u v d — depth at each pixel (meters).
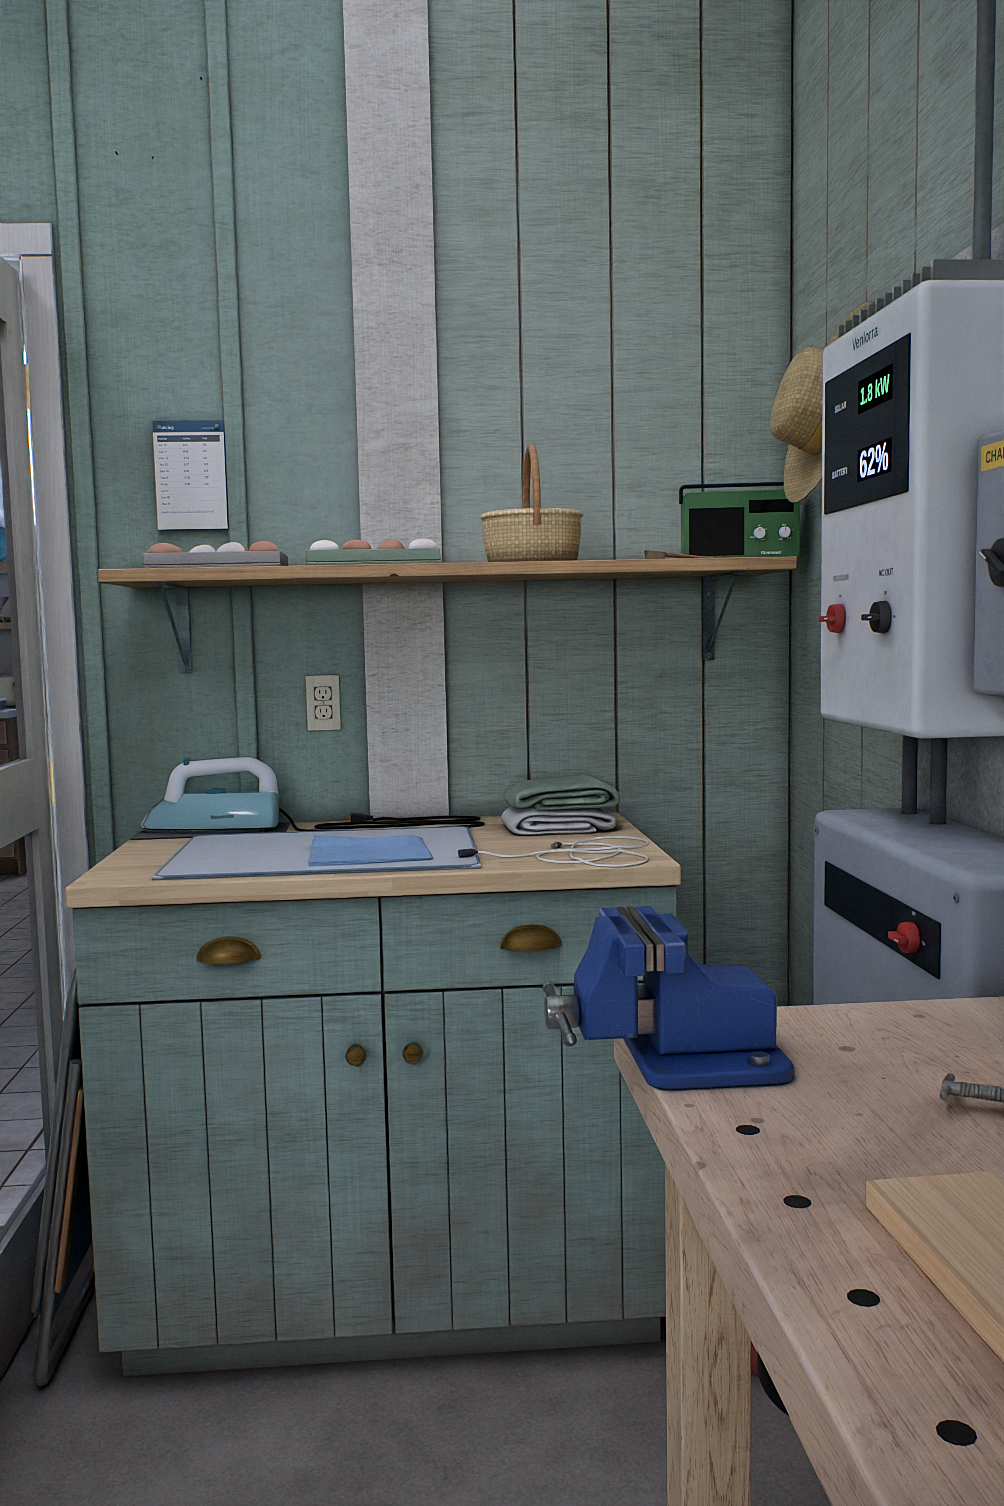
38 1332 2.262
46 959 2.436
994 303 1.511
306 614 2.503
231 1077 1.999
